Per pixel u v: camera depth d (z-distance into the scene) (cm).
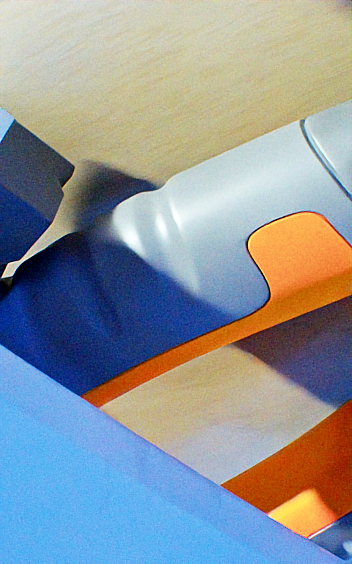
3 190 8.6
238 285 8.6
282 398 12.9
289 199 8.2
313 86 9.6
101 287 9.0
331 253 8.3
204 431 13.5
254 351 12.3
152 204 9.0
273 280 8.5
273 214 8.3
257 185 8.4
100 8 9.2
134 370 9.3
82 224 11.2
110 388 9.5
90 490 5.3
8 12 9.3
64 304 9.1
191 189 8.7
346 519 10.7
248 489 11.9
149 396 13.1
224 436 13.6
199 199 8.6
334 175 8.1
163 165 10.5
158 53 9.5
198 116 10.0
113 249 8.9
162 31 9.3
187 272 8.7
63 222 11.2
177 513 5.7
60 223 11.2
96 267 9.0
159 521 5.5
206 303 8.7
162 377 12.8
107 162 10.5
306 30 9.2
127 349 9.1
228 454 13.8
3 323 9.5
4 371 5.5
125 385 9.5
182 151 10.3
